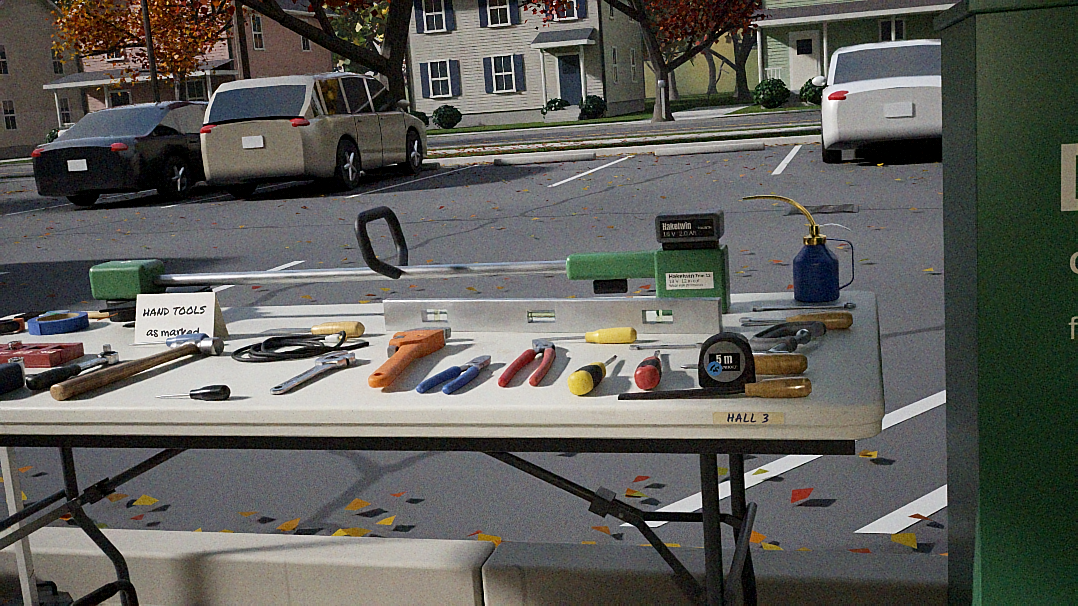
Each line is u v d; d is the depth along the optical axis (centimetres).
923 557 239.5
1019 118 129.0
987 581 139.7
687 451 148.4
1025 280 132.1
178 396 165.3
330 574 263.1
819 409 138.1
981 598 140.3
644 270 199.1
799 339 165.7
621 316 186.4
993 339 134.2
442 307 198.6
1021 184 130.2
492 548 264.3
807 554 245.4
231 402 161.3
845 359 159.0
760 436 140.9
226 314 233.8
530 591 250.7
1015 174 130.2
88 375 174.4
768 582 236.3
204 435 161.9
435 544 266.7
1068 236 130.0
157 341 204.6
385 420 153.4
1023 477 136.3
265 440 164.4
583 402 147.3
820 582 233.6
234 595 271.0
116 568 250.5
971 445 146.6
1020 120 129.0
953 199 165.5
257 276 220.1
